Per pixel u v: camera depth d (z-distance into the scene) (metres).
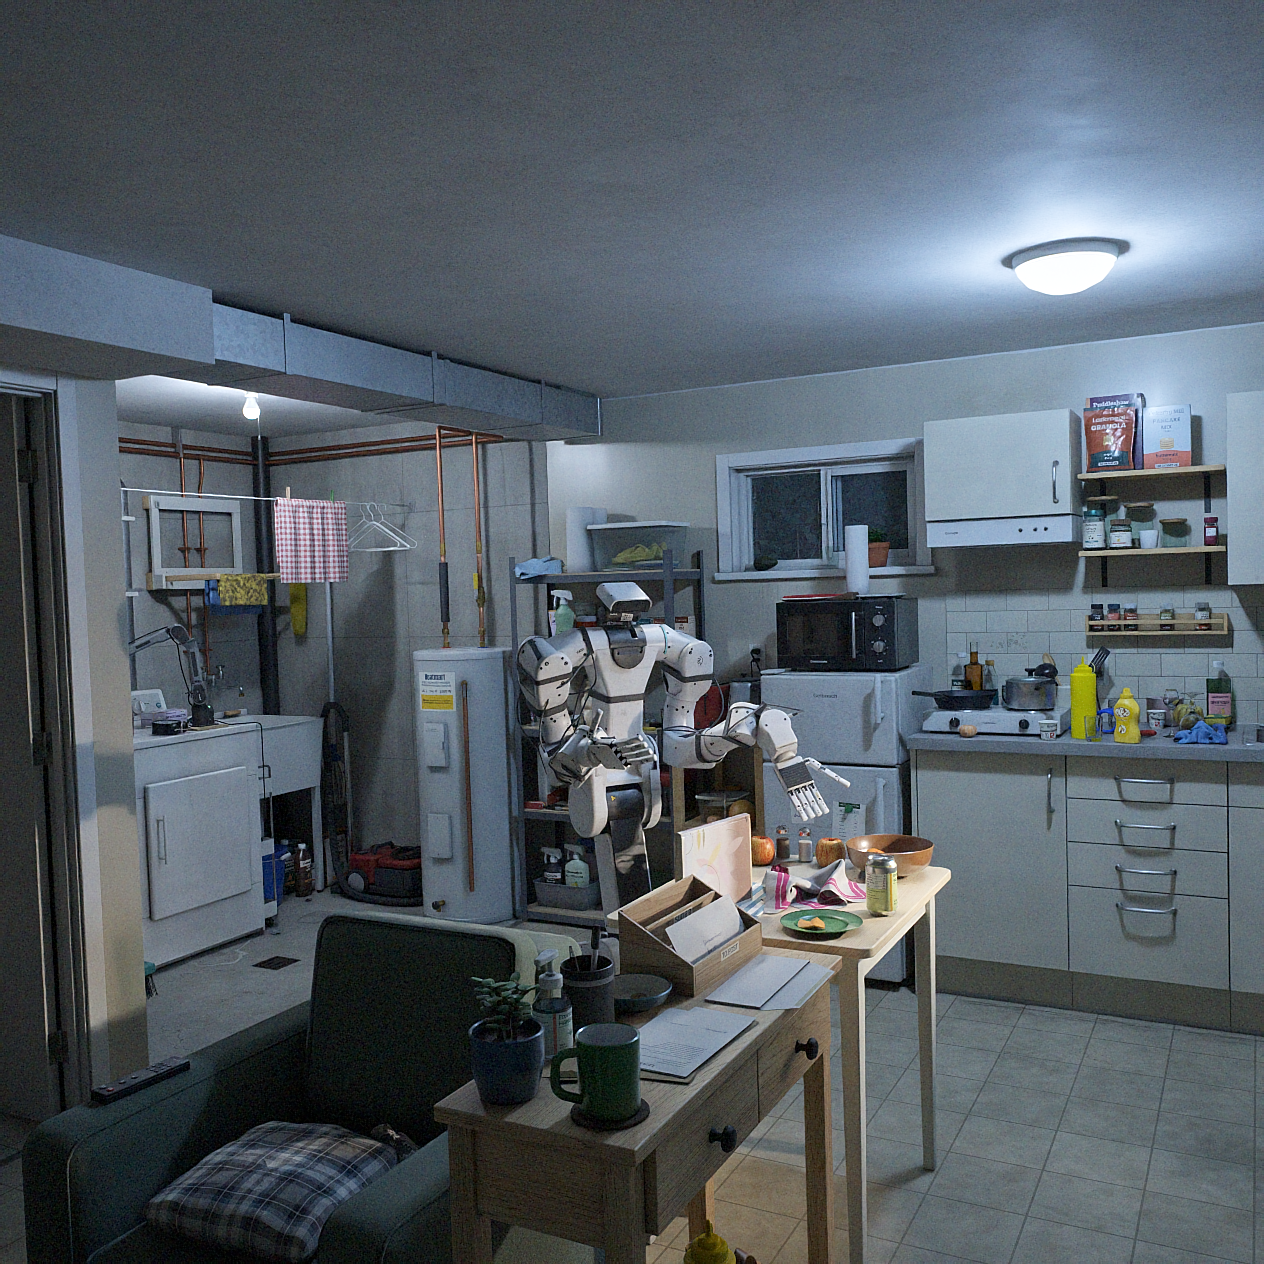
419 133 2.123
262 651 6.116
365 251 2.846
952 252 3.019
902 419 4.601
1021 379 4.384
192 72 1.848
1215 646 4.118
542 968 2.196
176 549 5.683
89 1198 1.924
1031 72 1.946
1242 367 4.041
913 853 2.753
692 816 4.903
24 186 2.329
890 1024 3.840
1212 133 2.246
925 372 4.550
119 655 3.354
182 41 1.744
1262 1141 2.983
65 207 2.461
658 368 4.516
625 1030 1.505
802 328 3.878
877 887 2.496
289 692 6.194
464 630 5.640
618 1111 1.441
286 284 3.125
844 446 4.703
